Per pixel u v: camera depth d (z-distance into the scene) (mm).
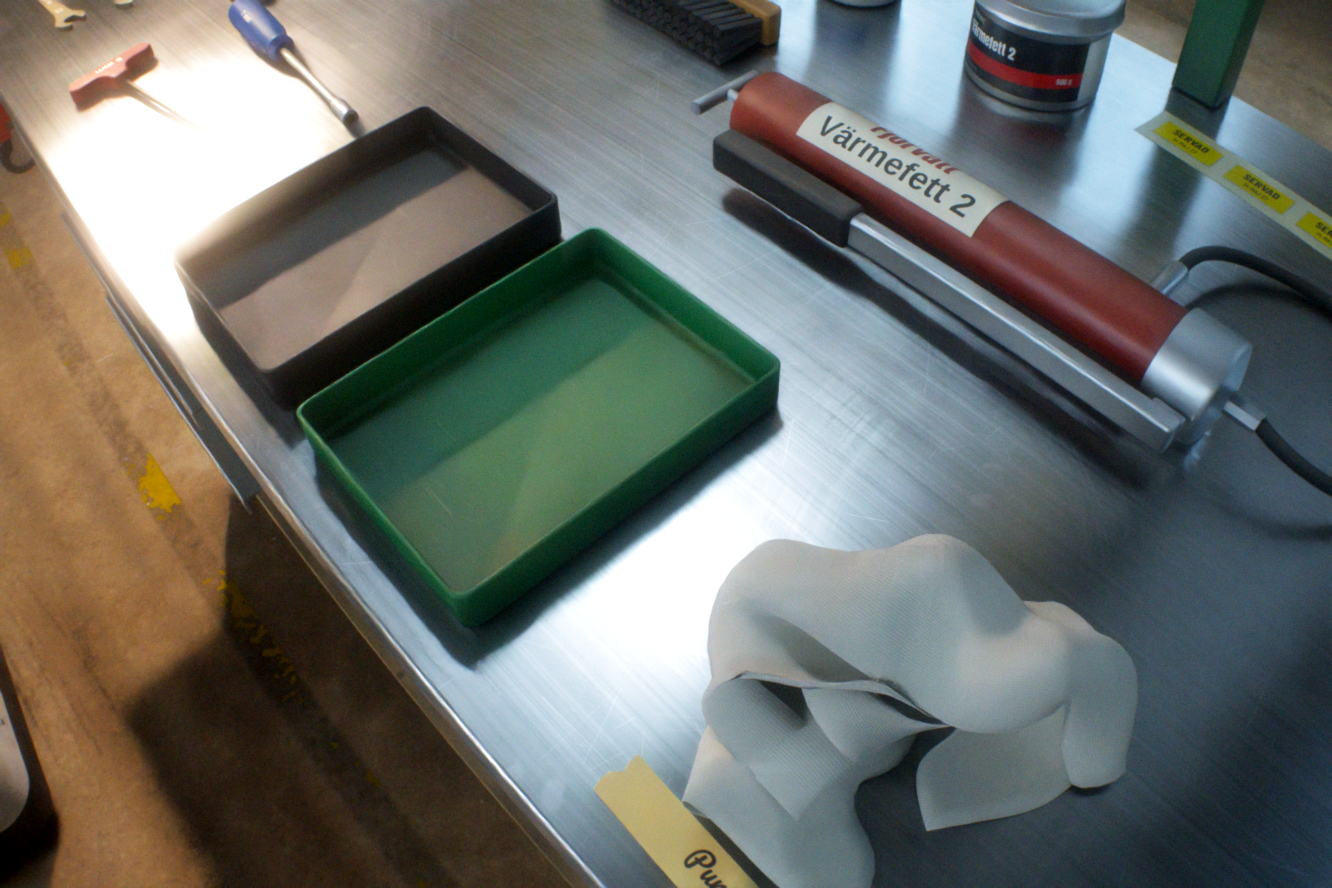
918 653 381
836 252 611
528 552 455
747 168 610
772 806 385
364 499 478
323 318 587
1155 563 473
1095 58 671
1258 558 471
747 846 387
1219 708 425
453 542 491
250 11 780
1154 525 486
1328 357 552
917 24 775
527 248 607
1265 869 378
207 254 619
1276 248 610
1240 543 477
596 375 552
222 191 673
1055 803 405
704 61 744
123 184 687
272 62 776
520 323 578
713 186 652
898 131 685
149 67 789
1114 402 490
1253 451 512
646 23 781
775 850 385
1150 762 412
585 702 442
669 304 570
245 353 536
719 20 725
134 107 751
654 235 624
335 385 519
